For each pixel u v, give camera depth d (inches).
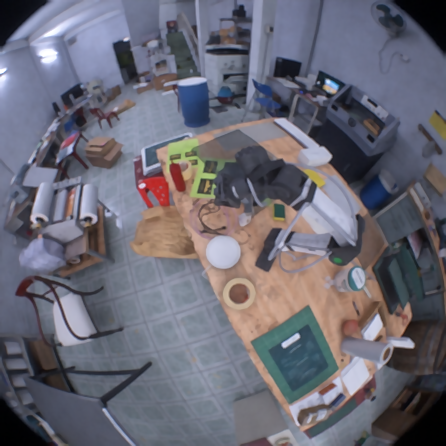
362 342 14.12
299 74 72.50
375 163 57.11
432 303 19.54
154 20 68.99
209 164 35.51
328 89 53.88
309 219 29.35
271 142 39.26
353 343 15.70
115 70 137.85
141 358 39.43
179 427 24.54
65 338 24.62
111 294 49.39
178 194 32.11
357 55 28.90
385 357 8.56
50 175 47.18
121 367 36.47
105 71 129.52
